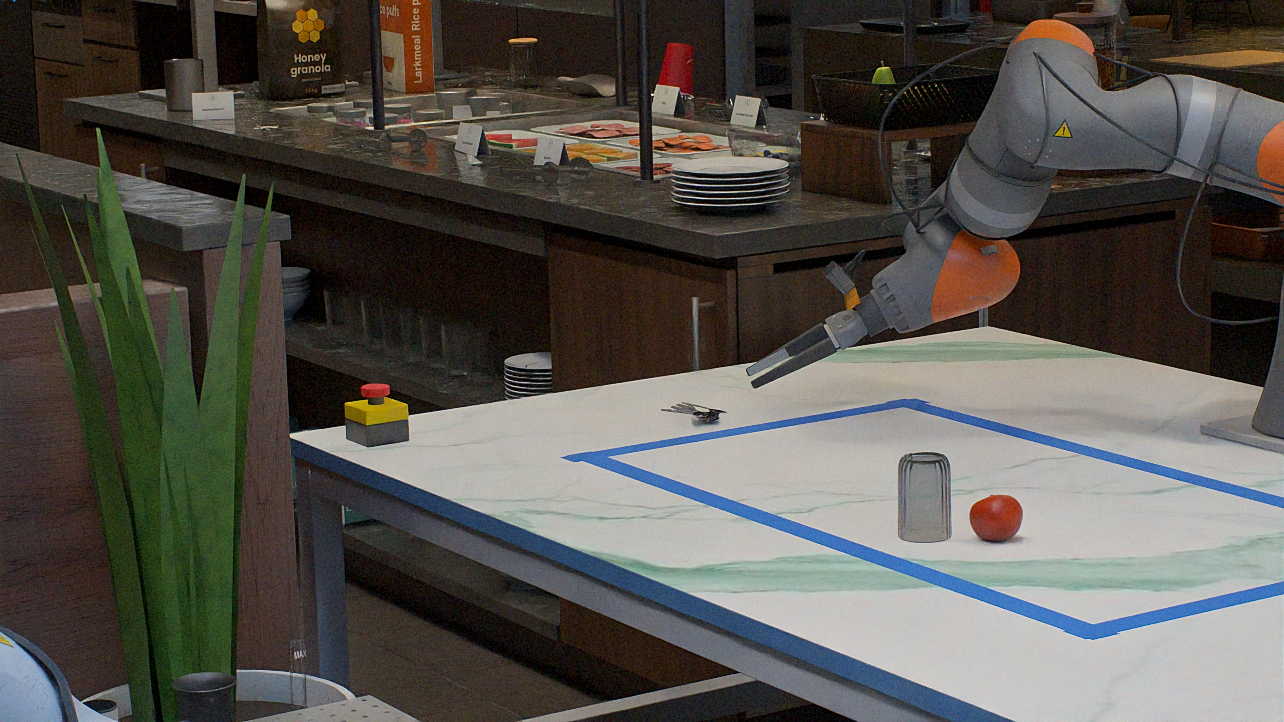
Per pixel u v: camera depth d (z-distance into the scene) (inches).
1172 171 159.58
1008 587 135.42
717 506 151.60
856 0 456.17
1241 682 120.72
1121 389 176.78
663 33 413.70
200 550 131.90
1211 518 146.58
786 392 178.53
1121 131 157.09
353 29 388.24
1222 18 312.45
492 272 231.85
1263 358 290.86
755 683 188.67
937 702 120.85
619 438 167.56
